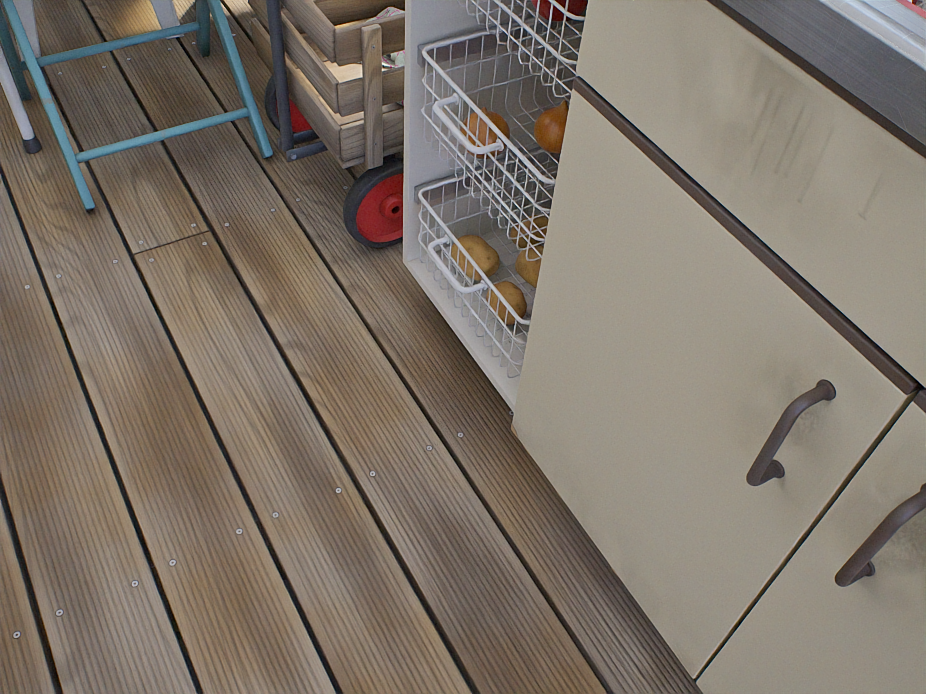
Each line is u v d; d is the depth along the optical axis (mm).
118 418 1311
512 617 1146
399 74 1315
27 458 1258
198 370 1378
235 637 1109
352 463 1283
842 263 592
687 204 712
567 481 1112
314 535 1206
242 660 1091
